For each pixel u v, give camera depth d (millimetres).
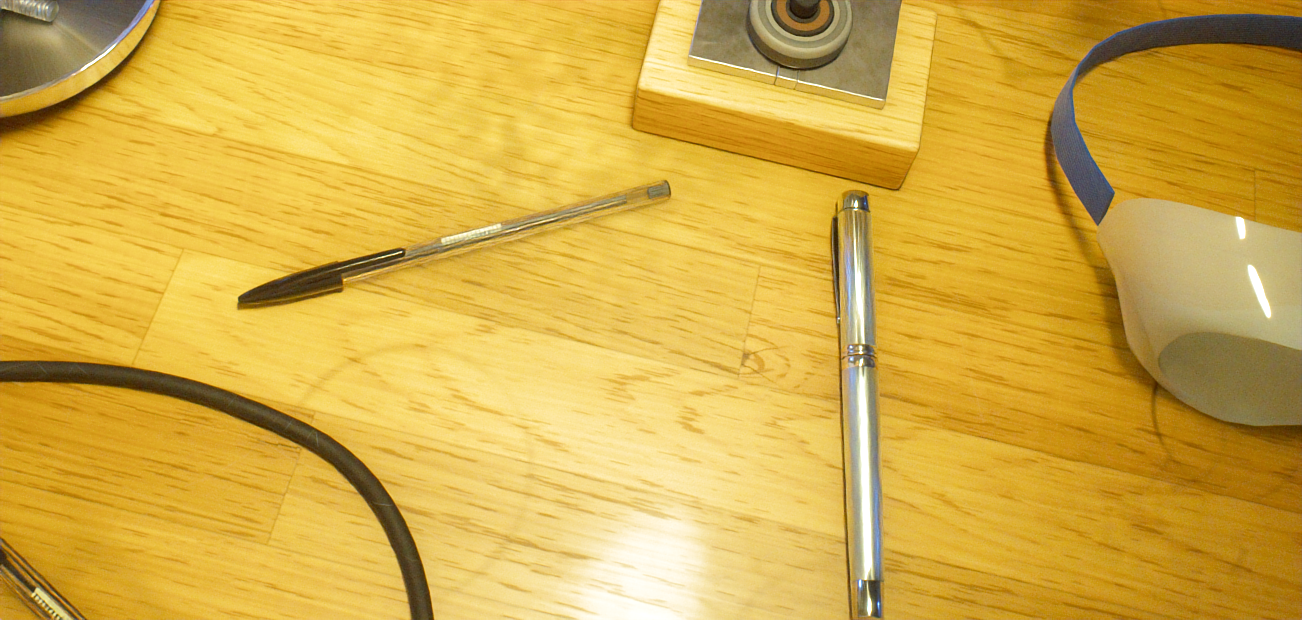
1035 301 492
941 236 502
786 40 479
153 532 424
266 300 459
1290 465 468
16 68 491
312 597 419
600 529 437
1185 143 532
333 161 496
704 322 476
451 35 528
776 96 488
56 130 492
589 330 471
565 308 474
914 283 491
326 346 460
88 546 421
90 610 411
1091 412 472
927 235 501
